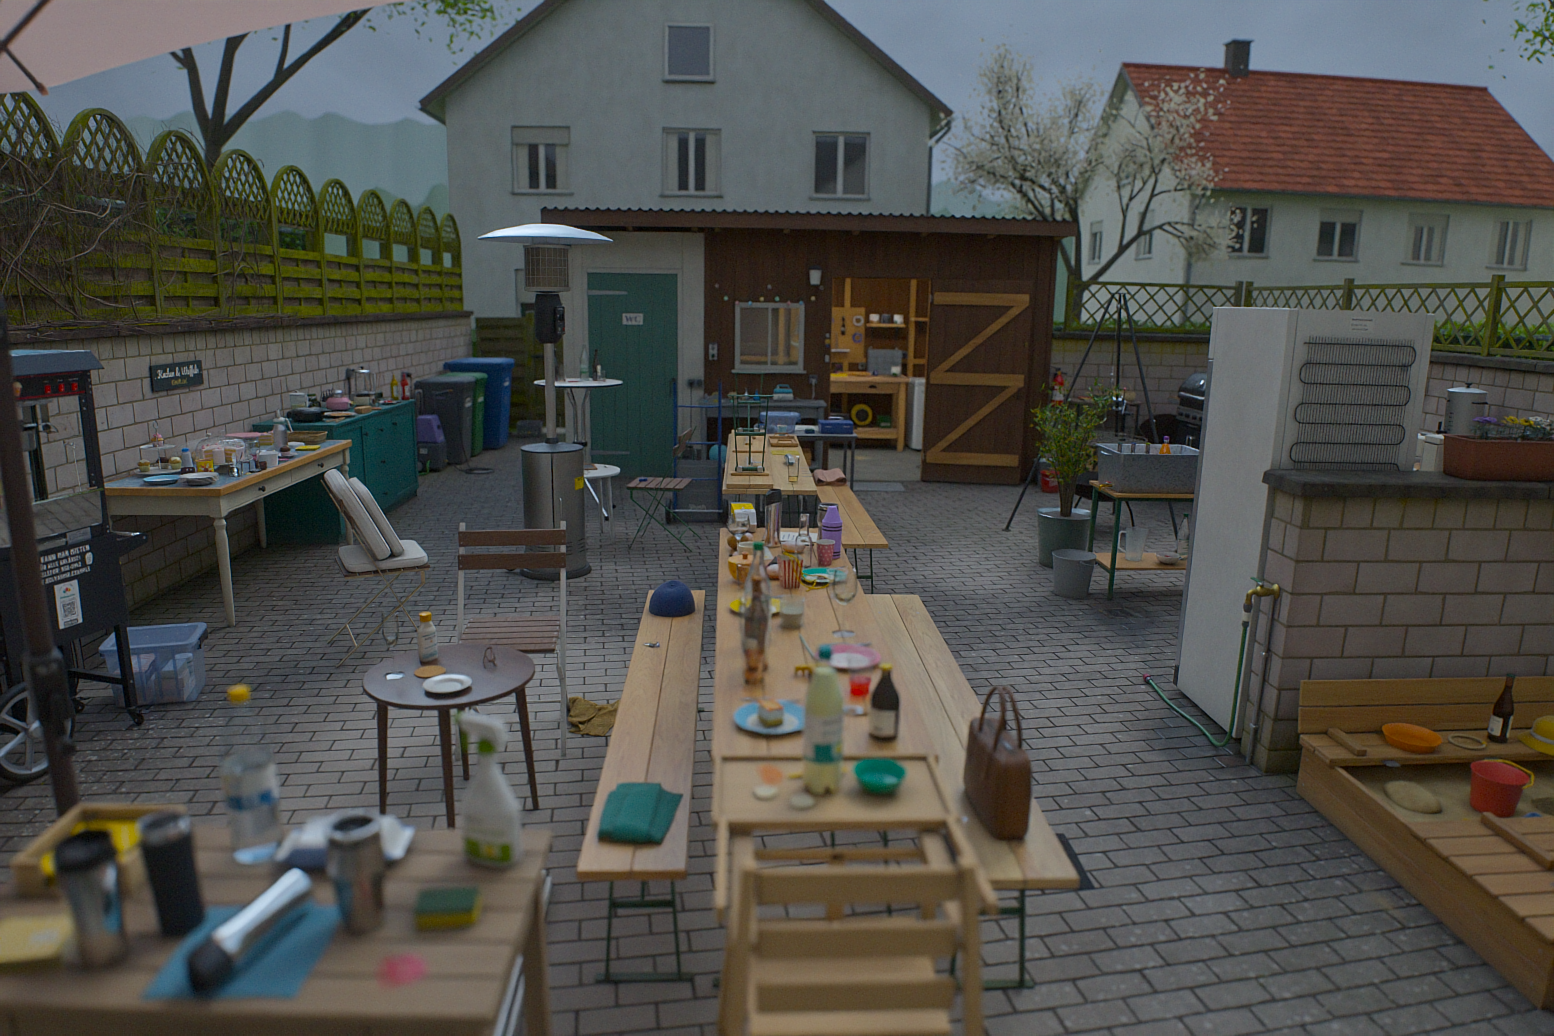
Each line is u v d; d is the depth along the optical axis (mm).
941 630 5292
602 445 9561
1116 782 3606
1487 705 3509
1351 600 3537
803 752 1943
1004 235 9275
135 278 5414
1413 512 3471
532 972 1799
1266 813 3379
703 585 6058
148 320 5499
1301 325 3555
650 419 9524
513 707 4193
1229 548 3980
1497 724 3390
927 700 3160
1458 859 2686
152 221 5605
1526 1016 2347
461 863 1681
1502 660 3620
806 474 5603
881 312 11911
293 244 14328
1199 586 4241
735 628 2943
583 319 9280
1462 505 3473
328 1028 1344
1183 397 8998
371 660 4693
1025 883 2176
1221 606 4041
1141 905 2848
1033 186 17766
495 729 1624
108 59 2742
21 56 2639
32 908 1498
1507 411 6067
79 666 4364
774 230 9182
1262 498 3725
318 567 6291
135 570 5374
